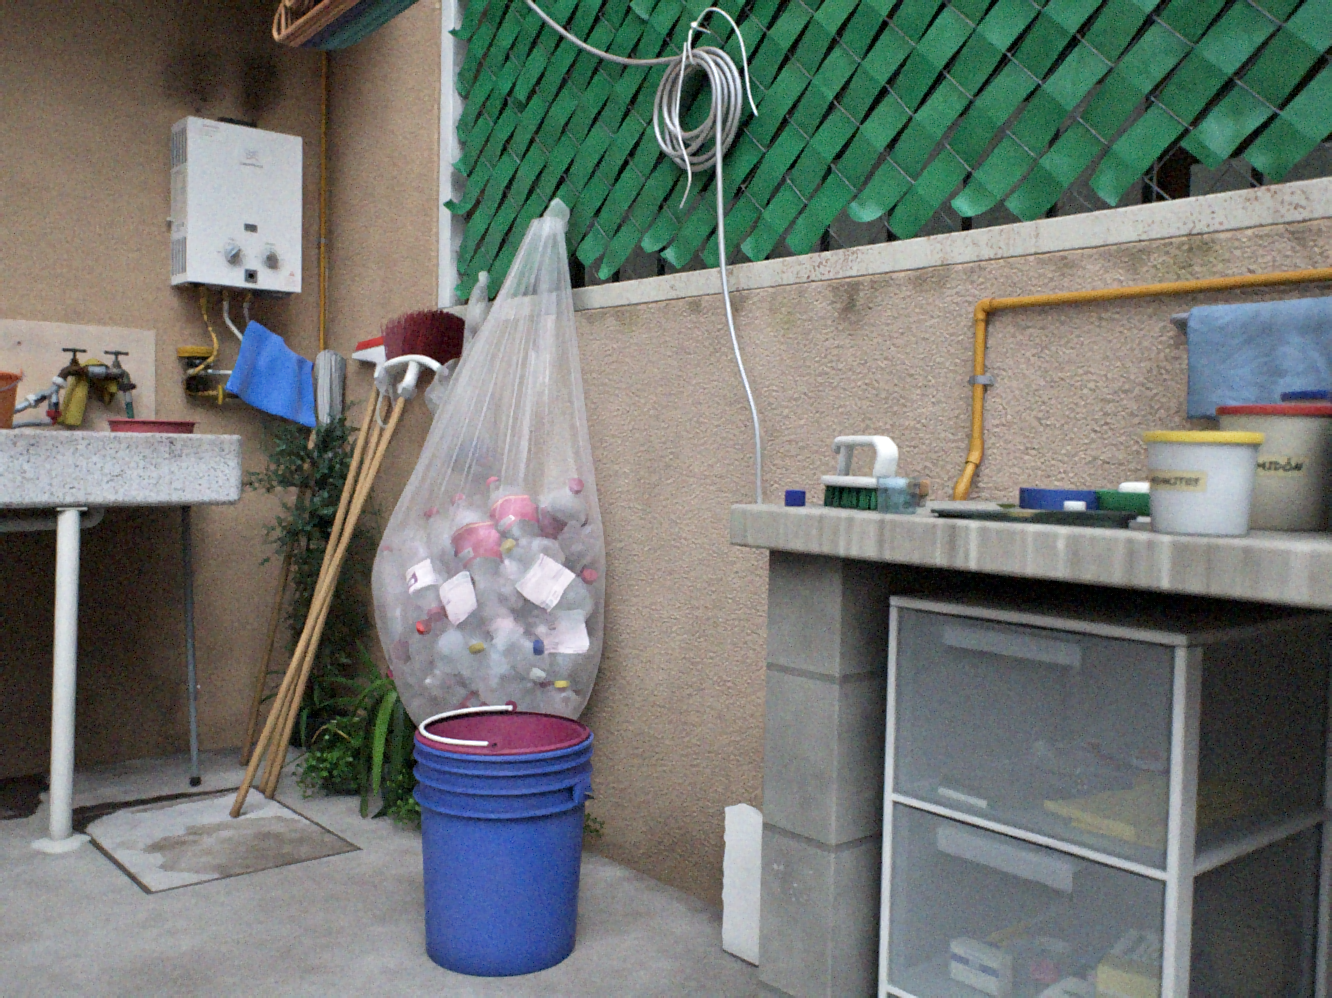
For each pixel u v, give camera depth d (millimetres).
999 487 1817
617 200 2554
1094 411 1697
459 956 1991
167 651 3323
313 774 3172
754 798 2226
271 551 3498
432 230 3097
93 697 3205
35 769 3123
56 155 3086
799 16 2157
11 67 3011
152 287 3252
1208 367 1498
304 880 2403
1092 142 1724
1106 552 1101
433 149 3088
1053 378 1746
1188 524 1065
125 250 3204
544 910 2002
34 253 3064
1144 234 1643
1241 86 1567
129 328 3220
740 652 2250
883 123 2009
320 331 3537
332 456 3343
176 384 3305
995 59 1842
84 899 2280
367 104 3362
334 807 2889
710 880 2321
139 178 3218
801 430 2125
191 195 3175
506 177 2877
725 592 2279
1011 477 1801
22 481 2531
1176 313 1605
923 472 1924
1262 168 1542
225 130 3223
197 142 3178
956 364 1874
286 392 3361
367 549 3396
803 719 1459
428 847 2024
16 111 3023
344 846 2613
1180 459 1064
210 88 3325
